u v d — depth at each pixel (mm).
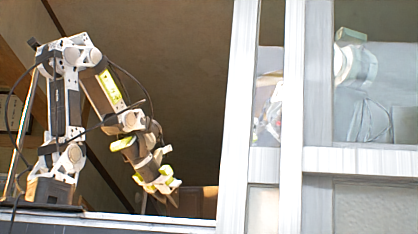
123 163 5130
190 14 3276
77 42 1397
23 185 3925
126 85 4134
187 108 4388
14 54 2924
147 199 4044
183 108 4394
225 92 4097
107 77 1428
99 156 4425
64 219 1139
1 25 2793
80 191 4024
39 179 1220
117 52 3728
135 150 1500
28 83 3115
